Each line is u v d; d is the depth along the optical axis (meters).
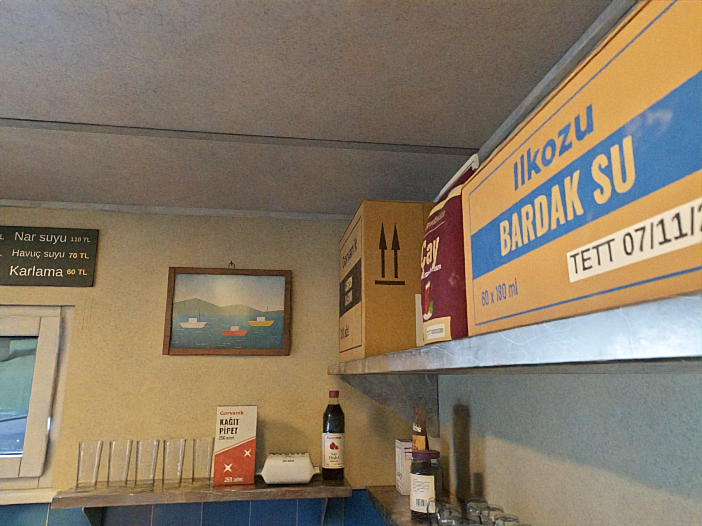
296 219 1.953
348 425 1.826
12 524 1.630
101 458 1.704
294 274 1.910
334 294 1.914
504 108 1.193
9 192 1.747
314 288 1.909
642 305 0.257
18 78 1.086
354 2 0.858
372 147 1.380
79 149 1.415
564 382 0.997
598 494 0.890
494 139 1.302
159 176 1.599
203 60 1.015
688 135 0.265
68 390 1.732
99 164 1.512
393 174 1.576
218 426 1.631
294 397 1.821
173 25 0.917
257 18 0.897
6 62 1.032
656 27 0.292
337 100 1.157
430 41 0.956
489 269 0.503
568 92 0.377
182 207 1.885
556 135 0.389
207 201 1.823
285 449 1.782
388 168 1.531
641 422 0.790
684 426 0.710
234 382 1.805
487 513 1.337
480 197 0.533
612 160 0.322
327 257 1.939
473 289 0.545
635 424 0.803
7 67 1.049
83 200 1.820
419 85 1.098
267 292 1.874
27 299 1.773
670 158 0.276
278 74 1.059
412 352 0.682
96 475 1.692
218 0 0.856
